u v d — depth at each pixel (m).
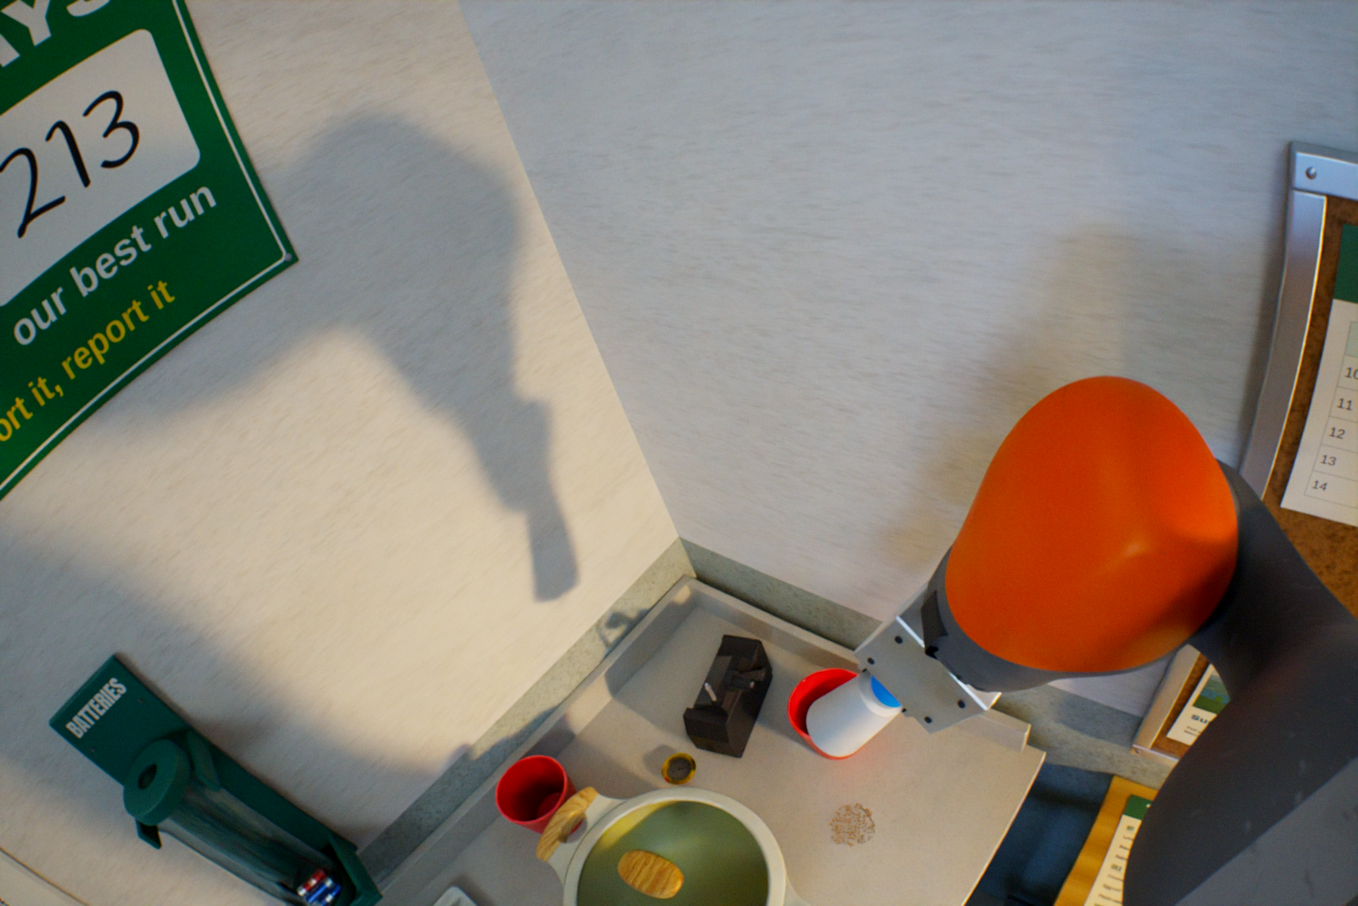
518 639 0.853
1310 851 0.088
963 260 0.440
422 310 0.665
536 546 0.847
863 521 0.709
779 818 0.756
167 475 0.492
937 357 0.510
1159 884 0.127
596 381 0.865
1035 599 0.242
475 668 0.808
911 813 0.706
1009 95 0.341
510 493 0.801
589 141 0.616
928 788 0.726
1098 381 0.242
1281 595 0.211
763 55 0.436
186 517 0.511
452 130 0.637
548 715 0.921
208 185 0.464
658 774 0.857
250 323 0.530
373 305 0.623
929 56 0.359
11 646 0.369
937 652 0.353
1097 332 0.398
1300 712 0.117
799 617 0.954
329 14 0.500
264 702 0.594
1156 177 0.308
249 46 0.453
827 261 0.525
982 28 0.324
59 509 0.409
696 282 0.648
